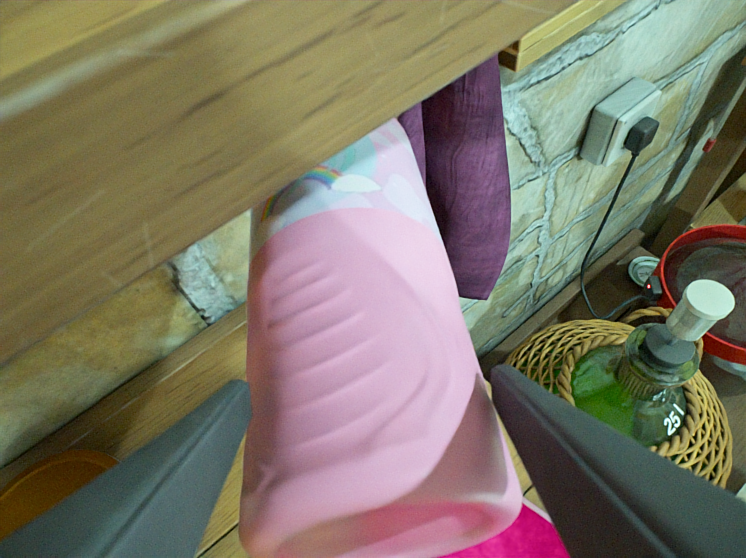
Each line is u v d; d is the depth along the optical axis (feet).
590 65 1.935
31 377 1.156
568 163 2.411
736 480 3.065
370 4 0.246
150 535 0.207
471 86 1.141
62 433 1.291
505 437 1.355
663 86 2.545
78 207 0.216
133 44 0.191
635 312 2.693
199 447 0.270
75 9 0.242
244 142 0.249
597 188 2.884
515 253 2.707
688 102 2.958
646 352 1.846
